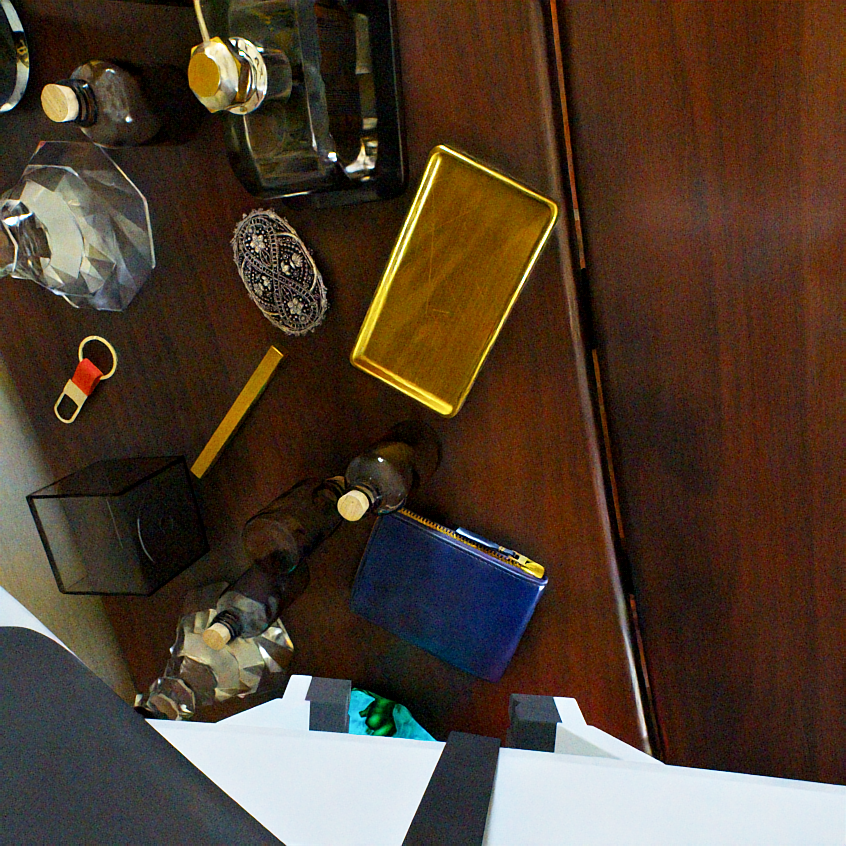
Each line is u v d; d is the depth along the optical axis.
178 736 0.156
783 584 0.486
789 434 0.454
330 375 0.547
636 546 0.511
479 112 0.452
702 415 0.467
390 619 0.583
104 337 0.609
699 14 0.403
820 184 0.409
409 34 0.452
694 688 0.533
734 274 0.435
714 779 0.152
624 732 0.566
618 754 0.175
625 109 0.427
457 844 0.108
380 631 0.615
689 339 0.454
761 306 0.436
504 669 0.567
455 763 0.142
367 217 0.497
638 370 0.470
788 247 0.423
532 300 0.478
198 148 0.523
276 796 0.138
